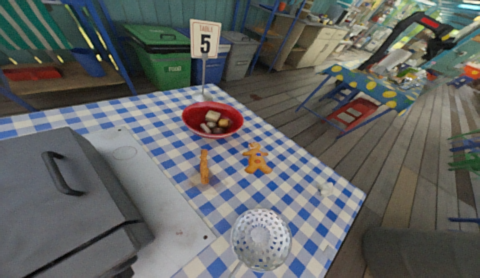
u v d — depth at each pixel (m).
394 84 1.252
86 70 1.137
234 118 0.430
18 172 0.182
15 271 0.134
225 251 0.251
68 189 0.165
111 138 0.336
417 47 9.934
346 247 0.941
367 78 1.188
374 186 1.345
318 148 1.515
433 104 3.535
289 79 2.537
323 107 2.141
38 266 0.138
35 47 0.756
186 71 1.449
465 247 0.620
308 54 2.605
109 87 1.412
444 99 4.103
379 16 5.657
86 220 0.167
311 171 0.410
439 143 2.236
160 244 0.235
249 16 1.895
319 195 0.365
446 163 1.890
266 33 1.754
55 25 0.730
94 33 1.201
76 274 0.143
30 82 1.007
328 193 0.347
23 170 0.185
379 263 0.825
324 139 1.639
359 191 0.402
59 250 0.148
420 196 1.396
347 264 0.878
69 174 0.193
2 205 0.160
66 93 1.250
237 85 1.999
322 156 1.450
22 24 0.679
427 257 0.680
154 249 0.230
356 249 0.946
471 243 0.622
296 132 1.611
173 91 0.506
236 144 0.413
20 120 0.319
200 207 0.287
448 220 1.279
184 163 0.340
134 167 0.305
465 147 2.030
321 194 0.358
